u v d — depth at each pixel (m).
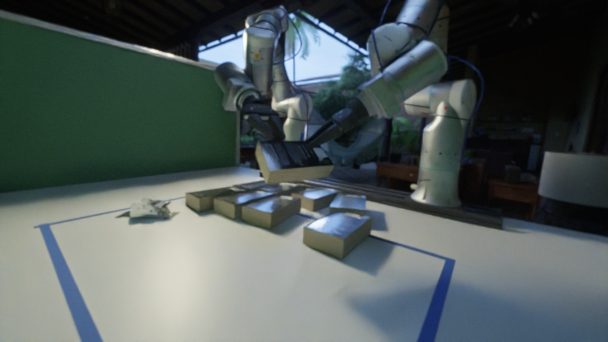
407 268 0.489
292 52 21.564
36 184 0.948
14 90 0.879
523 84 7.698
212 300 0.377
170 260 0.484
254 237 0.601
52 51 0.944
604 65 5.318
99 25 6.072
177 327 0.324
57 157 0.987
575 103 6.924
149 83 1.224
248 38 0.738
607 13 5.459
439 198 0.812
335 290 0.412
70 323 0.324
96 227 0.623
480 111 8.948
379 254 0.541
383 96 0.544
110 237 0.571
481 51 7.565
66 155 1.008
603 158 0.876
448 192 0.810
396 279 0.450
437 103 0.806
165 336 0.309
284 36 3.639
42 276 0.419
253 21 1.053
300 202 0.795
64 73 0.977
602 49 5.447
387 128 6.260
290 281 0.432
